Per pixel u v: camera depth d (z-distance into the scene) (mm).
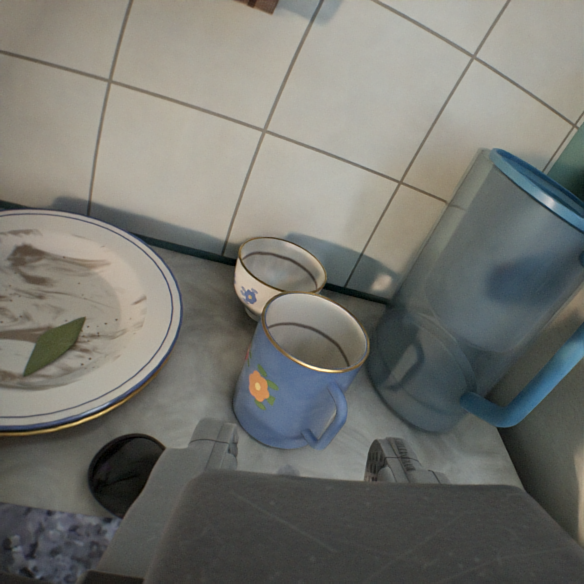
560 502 412
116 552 51
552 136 454
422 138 417
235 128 354
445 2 329
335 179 420
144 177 353
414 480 99
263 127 362
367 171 425
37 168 304
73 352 251
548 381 298
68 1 228
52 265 288
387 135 404
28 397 197
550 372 296
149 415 268
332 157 403
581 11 360
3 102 254
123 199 358
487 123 424
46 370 229
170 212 385
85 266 308
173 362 312
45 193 322
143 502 65
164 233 397
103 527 196
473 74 383
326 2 303
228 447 97
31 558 159
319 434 328
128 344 269
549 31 369
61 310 267
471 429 446
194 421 286
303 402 278
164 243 408
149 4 257
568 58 393
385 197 451
